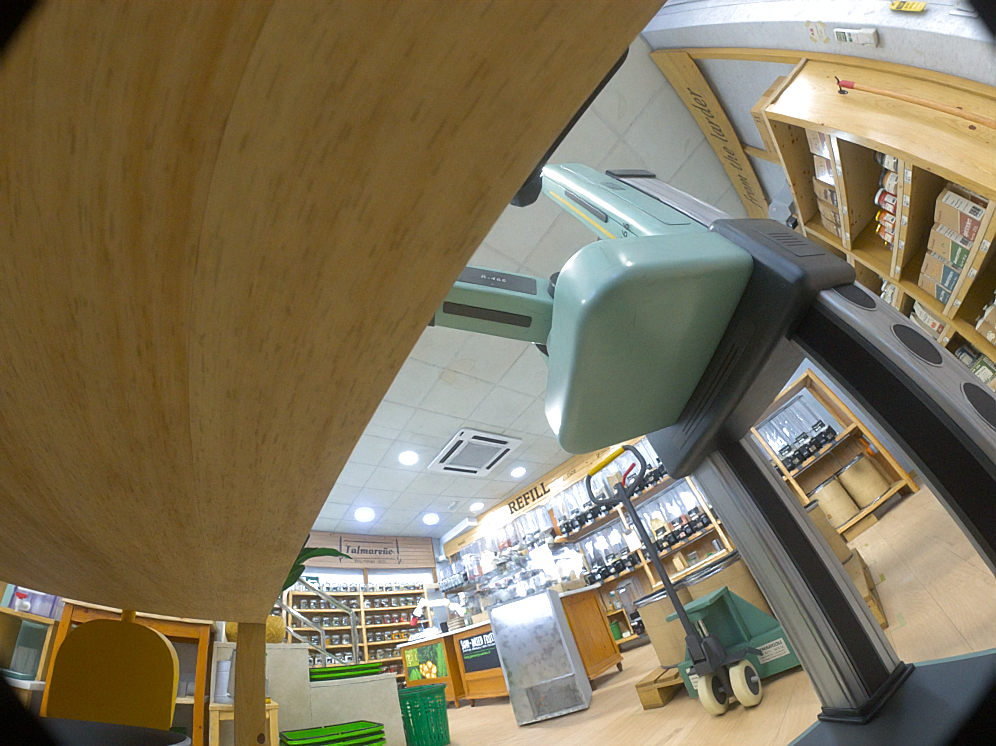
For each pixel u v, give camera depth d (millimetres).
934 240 665
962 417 152
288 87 61
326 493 189
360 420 151
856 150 822
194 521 180
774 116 920
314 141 73
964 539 643
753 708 696
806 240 340
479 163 90
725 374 414
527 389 3562
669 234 366
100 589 255
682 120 1940
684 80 1577
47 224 53
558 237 2414
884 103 577
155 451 127
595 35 69
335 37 57
